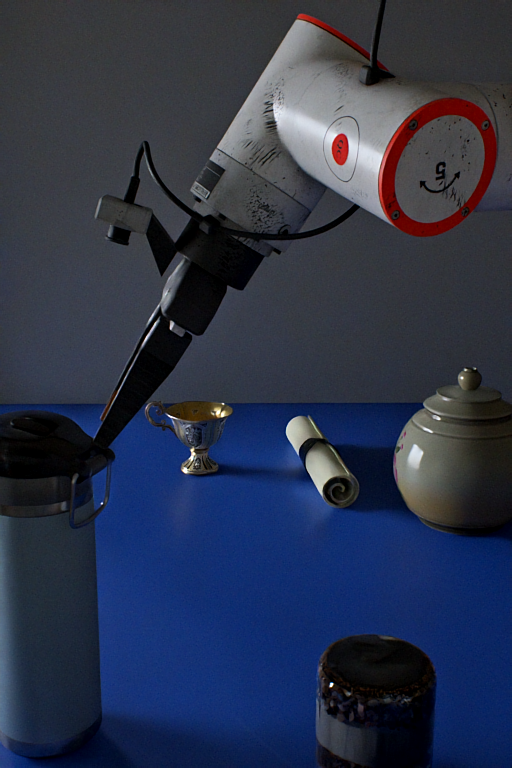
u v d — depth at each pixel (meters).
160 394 1.651
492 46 1.521
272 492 1.254
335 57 0.608
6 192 1.556
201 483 1.284
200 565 1.045
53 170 1.549
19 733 0.714
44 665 0.697
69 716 0.715
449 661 0.861
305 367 1.646
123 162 1.549
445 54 1.522
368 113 0.541
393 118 0.525
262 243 0.648
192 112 1.533
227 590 0.989
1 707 0.719
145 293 1.605
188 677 0.833
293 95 0.602
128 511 1.190
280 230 0.639
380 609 0.952
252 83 1.524
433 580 1.014
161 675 0.836
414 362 1.650
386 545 1.097
